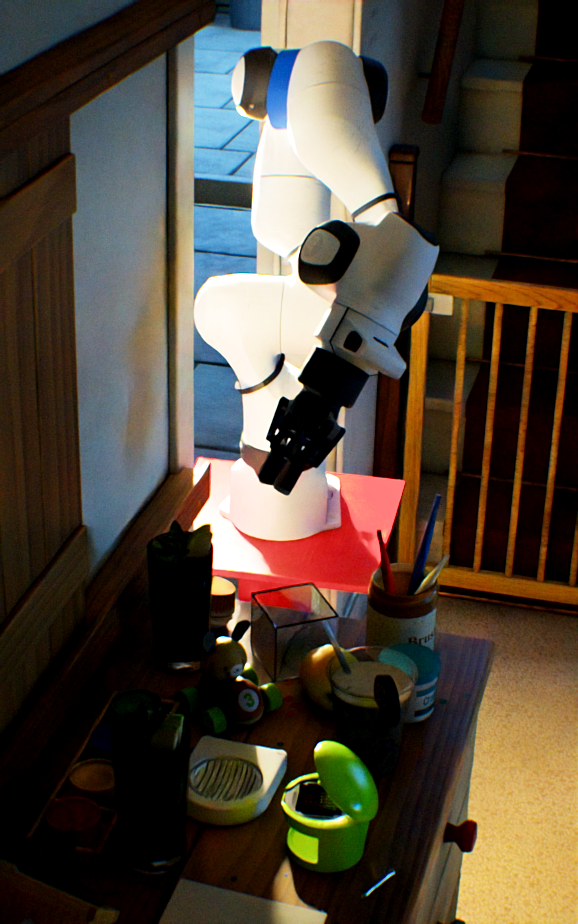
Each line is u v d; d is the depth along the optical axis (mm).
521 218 3986
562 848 2994
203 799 1652
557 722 3350
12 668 1586
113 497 1938
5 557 1556
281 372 2404
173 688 1868
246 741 1783
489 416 3497
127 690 1802
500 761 3230
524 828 3045
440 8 3662
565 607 3710
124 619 1878
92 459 1848
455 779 1748
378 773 1726
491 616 3708
